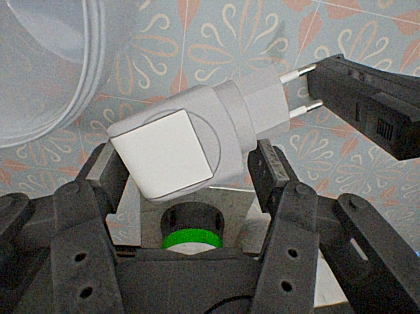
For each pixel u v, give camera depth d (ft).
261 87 0.311
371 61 1.018
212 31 0.922
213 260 0.189
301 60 1.005
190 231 1.342
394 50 0.992
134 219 1.678
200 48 0.960
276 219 0.203
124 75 1.020
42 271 5.472
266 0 0.862
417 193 1.602
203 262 0.186
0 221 0.204
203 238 1.317
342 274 0.242
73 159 1.308
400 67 1.039
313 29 0.929
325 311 0.849
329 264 0.263
